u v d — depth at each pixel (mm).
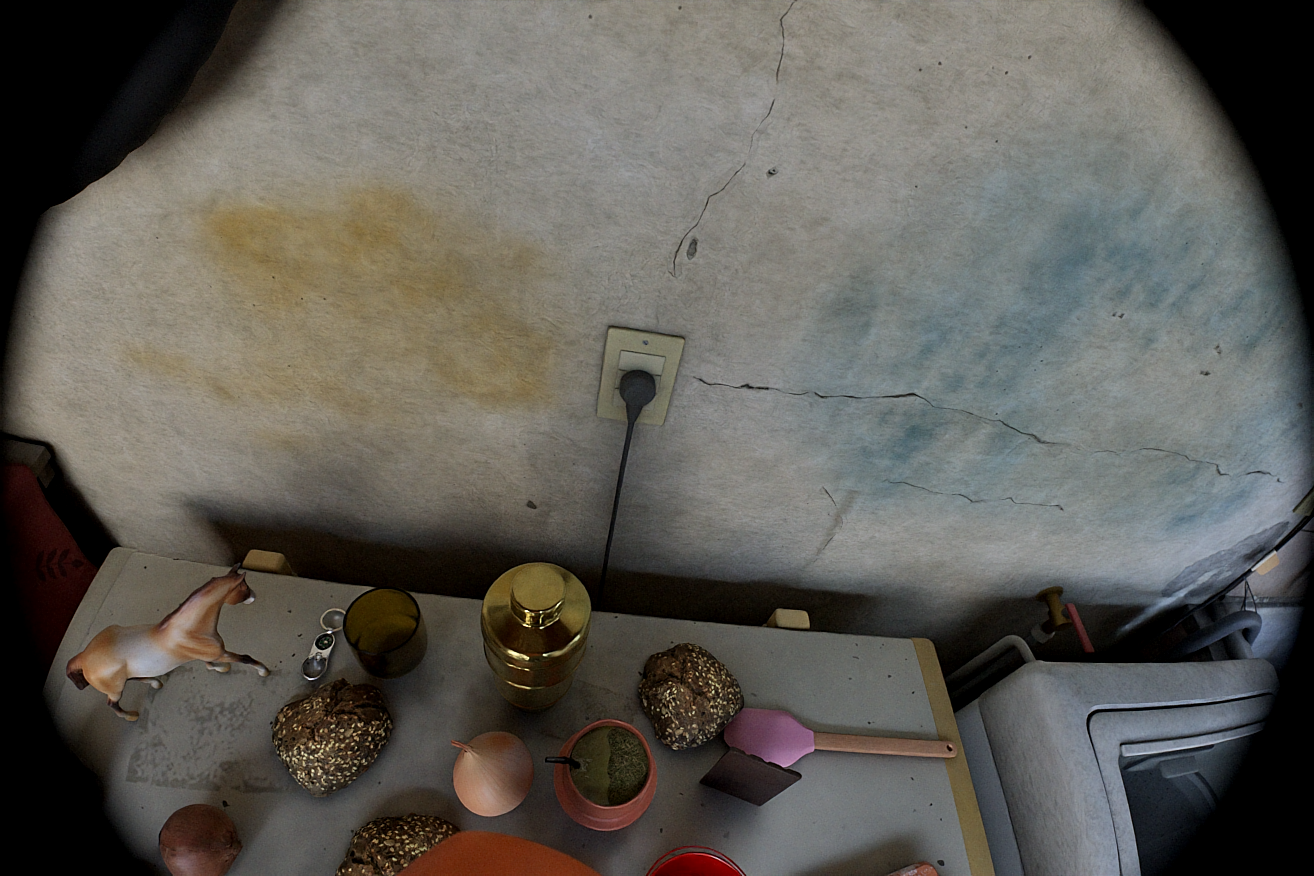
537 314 539
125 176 425
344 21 358
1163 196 434
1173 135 395
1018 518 765
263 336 556
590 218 471
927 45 370
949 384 595
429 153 430
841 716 672
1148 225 455
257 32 357
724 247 489
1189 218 445
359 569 876
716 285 515
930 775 637
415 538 811
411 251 492
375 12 356
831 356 571
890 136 418
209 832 421
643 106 407
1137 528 785
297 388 607
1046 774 623
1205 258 472
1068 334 544
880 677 716
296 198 453
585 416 634
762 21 364
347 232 477
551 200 460
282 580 659
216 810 448
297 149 423
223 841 428
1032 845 617
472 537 807
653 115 412
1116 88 376
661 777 592
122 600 595
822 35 369
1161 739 620
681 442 663
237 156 424
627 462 689
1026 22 352
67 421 643
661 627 712
